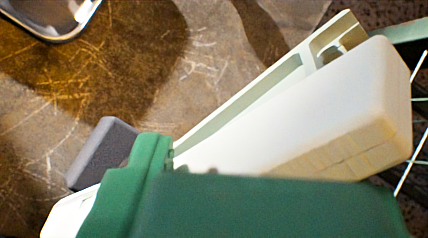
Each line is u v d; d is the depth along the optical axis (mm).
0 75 429
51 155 441
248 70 492
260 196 73
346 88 147
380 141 135
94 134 425
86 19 428
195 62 477
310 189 75
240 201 71
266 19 497
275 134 154
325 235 65
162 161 155
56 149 442
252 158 152
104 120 420
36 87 437
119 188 139
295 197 73
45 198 439
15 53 433
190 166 175
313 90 159
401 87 151
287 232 66
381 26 1534
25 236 435
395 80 149
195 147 184
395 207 137
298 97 162
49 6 436
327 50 196
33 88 437
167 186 74
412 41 680
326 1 516
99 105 452
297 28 507
